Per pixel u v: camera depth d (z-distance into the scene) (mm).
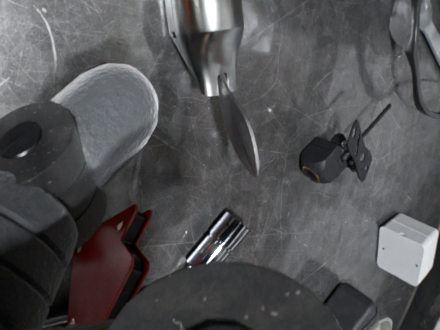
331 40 374
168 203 340
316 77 379
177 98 312
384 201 516
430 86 494
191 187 347
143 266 250
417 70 394
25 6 229
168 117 314
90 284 269
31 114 82
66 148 74
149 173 321
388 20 409
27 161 72
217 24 248
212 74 272
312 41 362
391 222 525
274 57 346
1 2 219
